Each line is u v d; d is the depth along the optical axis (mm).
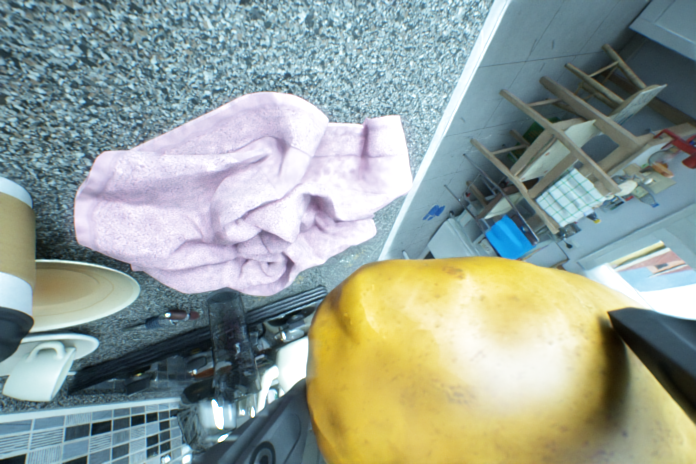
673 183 1596
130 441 552
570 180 1353
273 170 206
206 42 144
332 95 201
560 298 56
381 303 58
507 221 1818
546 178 1503
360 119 231
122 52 134
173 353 460
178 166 176
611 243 2040
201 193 214
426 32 188
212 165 187
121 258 197
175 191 194
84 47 127
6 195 152
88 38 125
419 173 344
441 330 53
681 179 1638
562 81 1745
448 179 2283
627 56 1700
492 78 1470
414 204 2436
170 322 379
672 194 1692
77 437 443
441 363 50
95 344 350
